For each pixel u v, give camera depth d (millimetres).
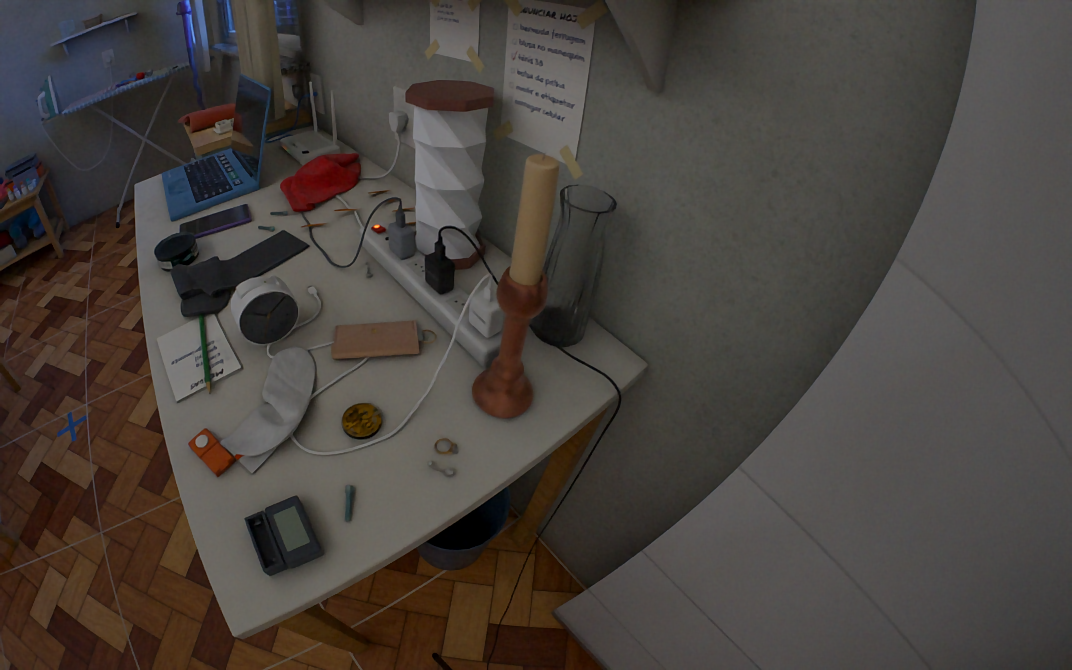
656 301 505
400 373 534
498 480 426
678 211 429
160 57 2195
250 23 924
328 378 527
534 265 364
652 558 481
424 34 667
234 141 1059
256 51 976
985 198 85
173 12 2060
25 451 1128
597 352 556
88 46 1828
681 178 409
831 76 219
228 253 733
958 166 98
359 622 885
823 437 240
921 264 142
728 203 370
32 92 1728
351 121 1052
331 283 665
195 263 714
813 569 254
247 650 798
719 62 310
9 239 1987
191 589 900
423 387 518
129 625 780
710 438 490
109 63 1975
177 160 2460
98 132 2204
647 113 410
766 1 236
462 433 470
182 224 804
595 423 620
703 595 406
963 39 83
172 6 2029
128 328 1644
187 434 457
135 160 2329
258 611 316
